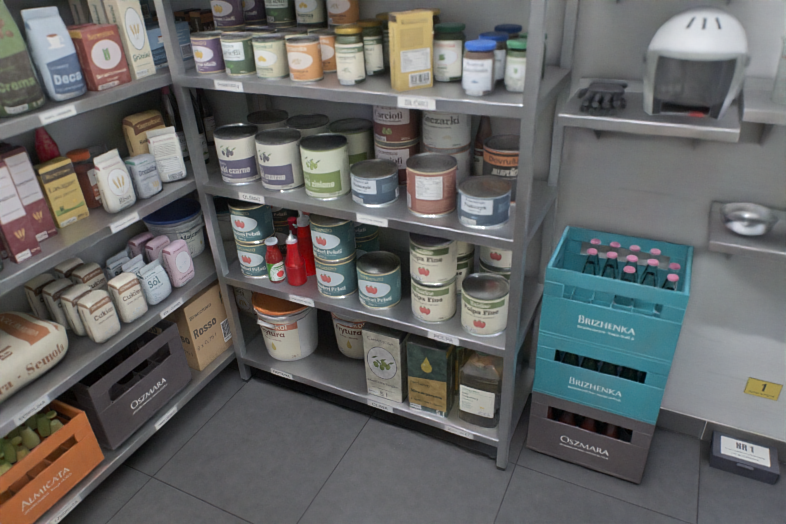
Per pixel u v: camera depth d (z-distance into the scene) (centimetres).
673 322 166.8
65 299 188.5
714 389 206.6
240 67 180.0
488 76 148.1
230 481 210.7
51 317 199.0
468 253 201.6
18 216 159.2
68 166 178.0
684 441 217.9
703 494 198.0
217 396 249.1
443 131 178.8
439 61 162.9
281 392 249.6
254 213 211.0
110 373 196.7
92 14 180.1
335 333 246.2
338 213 185.4
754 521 188.6
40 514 182.5
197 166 203.7
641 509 194.1
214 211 214.9
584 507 195.6
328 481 208.9
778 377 194.1
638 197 186.1
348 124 203.3
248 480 210.7
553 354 190.9
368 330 208.5
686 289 163.1
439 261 182.8
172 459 220.5
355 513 197.2
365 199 183.5
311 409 240.1
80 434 190.4
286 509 199.7
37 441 194.8
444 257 182.6
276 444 224.8
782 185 166.3
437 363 201.1
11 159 160.4
